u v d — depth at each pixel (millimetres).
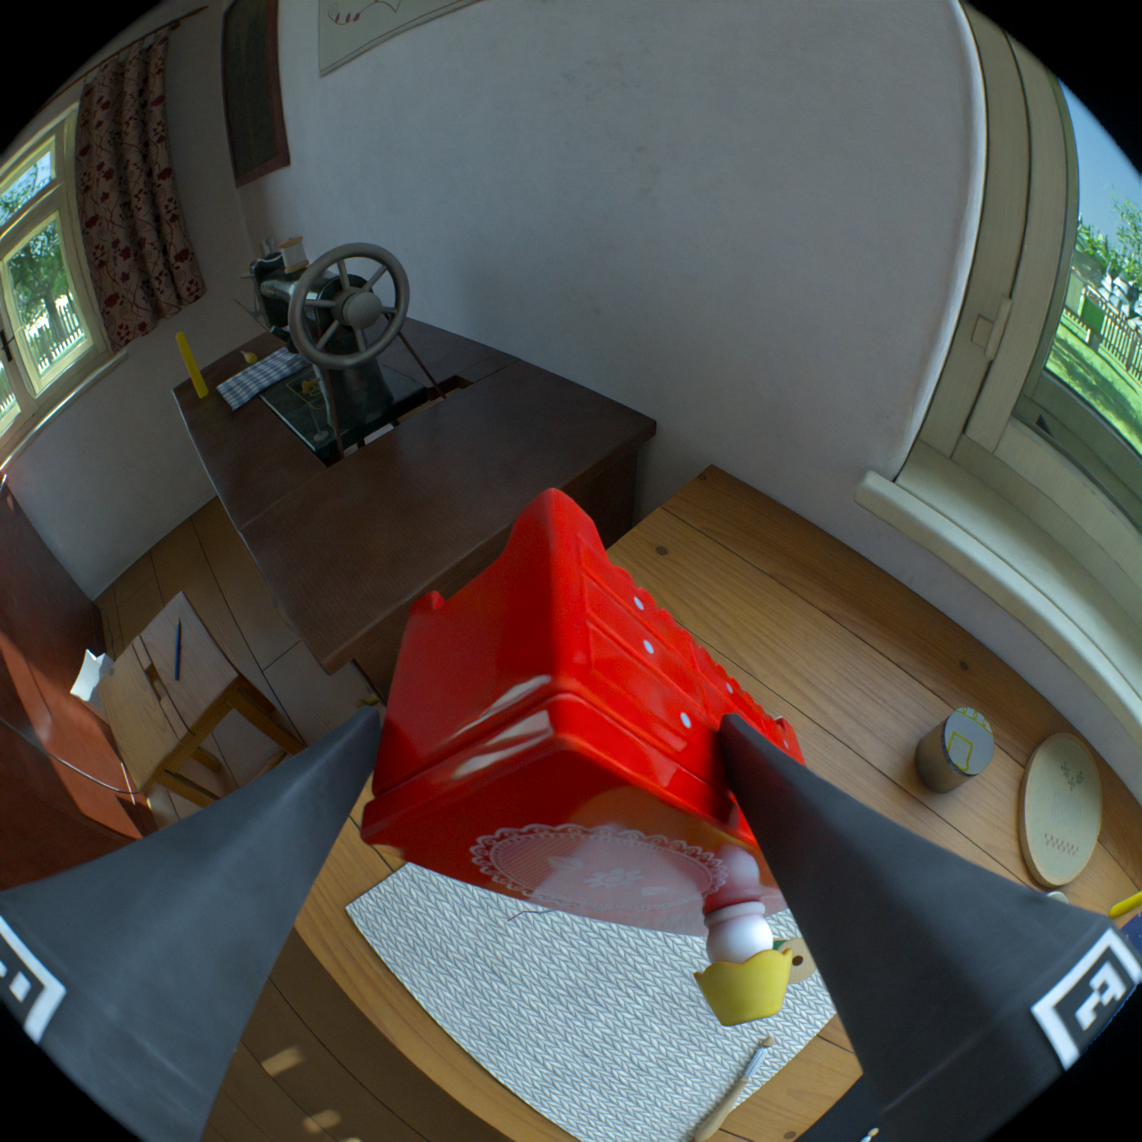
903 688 386
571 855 81
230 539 1599
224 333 1424
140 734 664
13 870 397
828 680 399
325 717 1178
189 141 782
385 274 822
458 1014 247
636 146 361
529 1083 210
